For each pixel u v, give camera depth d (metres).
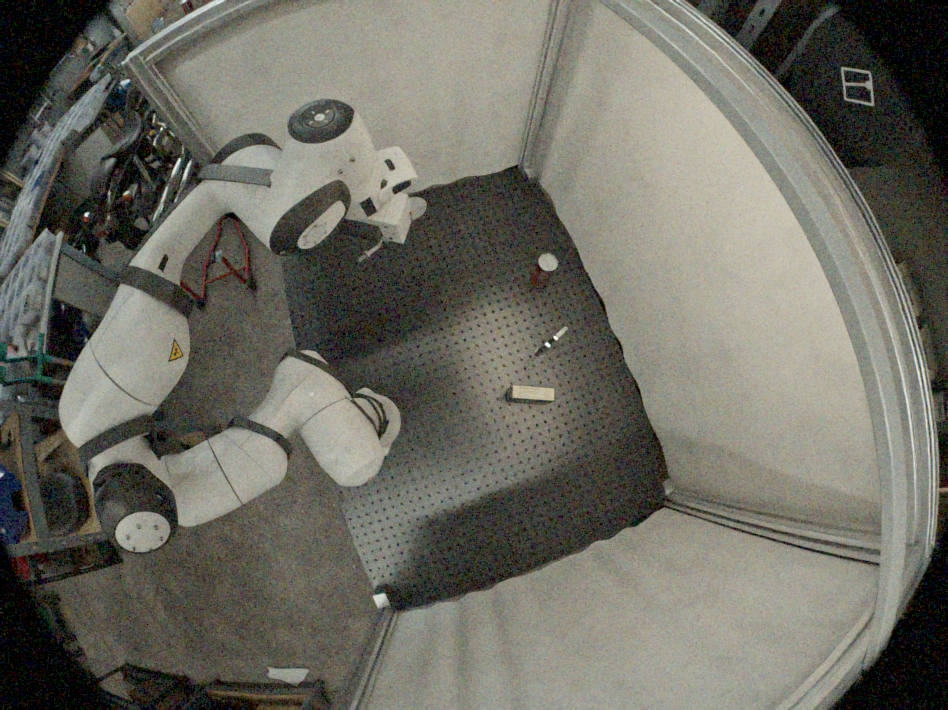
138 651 1.117
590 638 0.447
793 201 0.174
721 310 0.521
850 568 0.238
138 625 1.187
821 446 0.356
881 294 0.201
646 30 0.215
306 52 0.460
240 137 0.293
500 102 0.766
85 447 0.193
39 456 0.632
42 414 0.507
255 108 0.528
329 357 0.899
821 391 0.344
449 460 0.852
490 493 0.848
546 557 0.802
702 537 0.592
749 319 0.461
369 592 1.420
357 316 0.927
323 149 0.275
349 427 0.498
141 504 0.227
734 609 0.343
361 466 0.485
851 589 0.205
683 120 0.430
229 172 0.285
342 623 1.369
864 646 0.099
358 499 0.820
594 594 0.579
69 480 0.581
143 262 0.248
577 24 0.522
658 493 0.845
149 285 0.242
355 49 0.501
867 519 0.253
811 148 0.222
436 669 0.479
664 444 0.857
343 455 0.479
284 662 1.276
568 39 0.560
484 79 0.677
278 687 1.222
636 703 0.264
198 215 0.297
